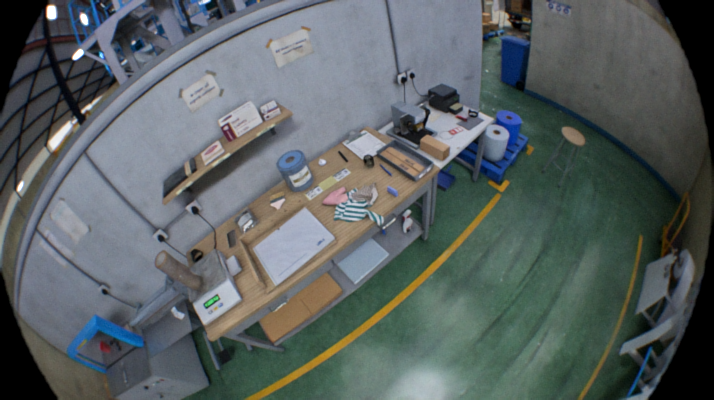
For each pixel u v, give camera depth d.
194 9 3.625
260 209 1.541
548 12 2.015
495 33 5.725
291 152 1.531
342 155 1.687
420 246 2.097
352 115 1.786
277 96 1.352
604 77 1.831
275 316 1.685
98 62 6.056
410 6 1.484
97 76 7.037
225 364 1.630
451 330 1.552
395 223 2.092
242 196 1.568
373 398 1.325
